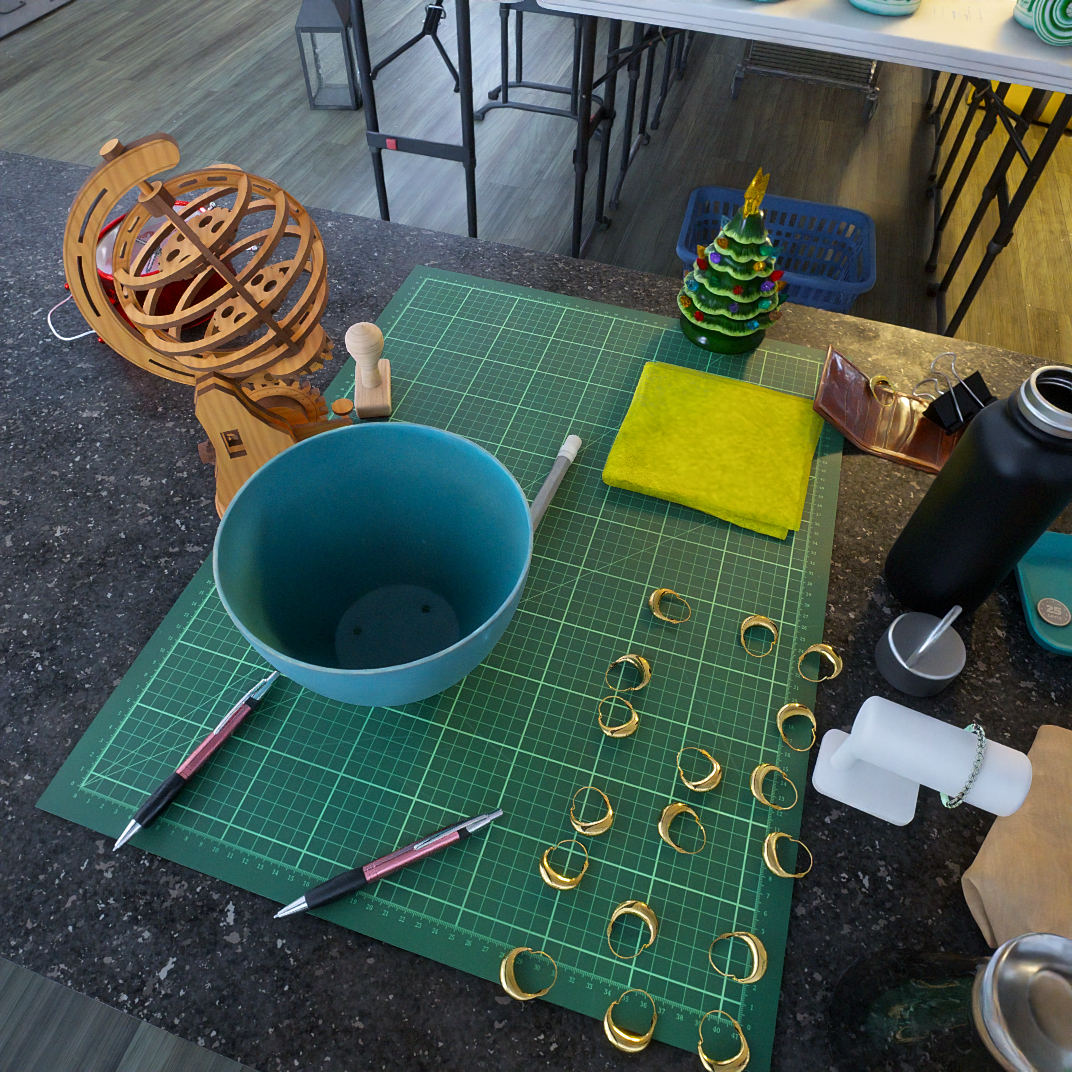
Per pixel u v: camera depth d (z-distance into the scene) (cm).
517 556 49.1
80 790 47.4
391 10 367.3
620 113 304.6
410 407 68.5
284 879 44.7
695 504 61.7
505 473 48.1
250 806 47.2
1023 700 52.9
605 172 227.7
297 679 41.8
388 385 67.8
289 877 44.7
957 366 74.2
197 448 65.5
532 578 57.8
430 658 39.9
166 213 40.5
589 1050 40.1
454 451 50.8
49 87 312.9
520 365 72.2
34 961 41.9
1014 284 240.9
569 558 59.0
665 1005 41.2
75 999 118.9
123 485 62.8
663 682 52.9
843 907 44.6
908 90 326.4
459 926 43.4
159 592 56.7
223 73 321.6
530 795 48.0
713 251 69.3
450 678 43.5
